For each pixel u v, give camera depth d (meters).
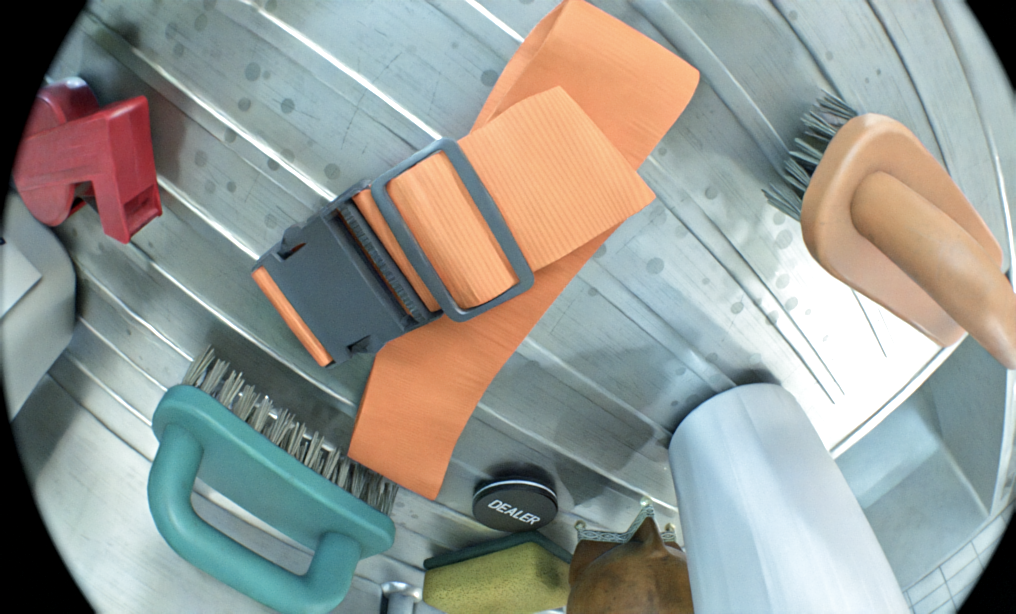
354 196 0.153
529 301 0.186
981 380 0.339
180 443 0.176
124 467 0.244
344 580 0.206
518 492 0.251
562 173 0.149
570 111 0.140
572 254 0.175
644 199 0.153
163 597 0.203
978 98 0.137
